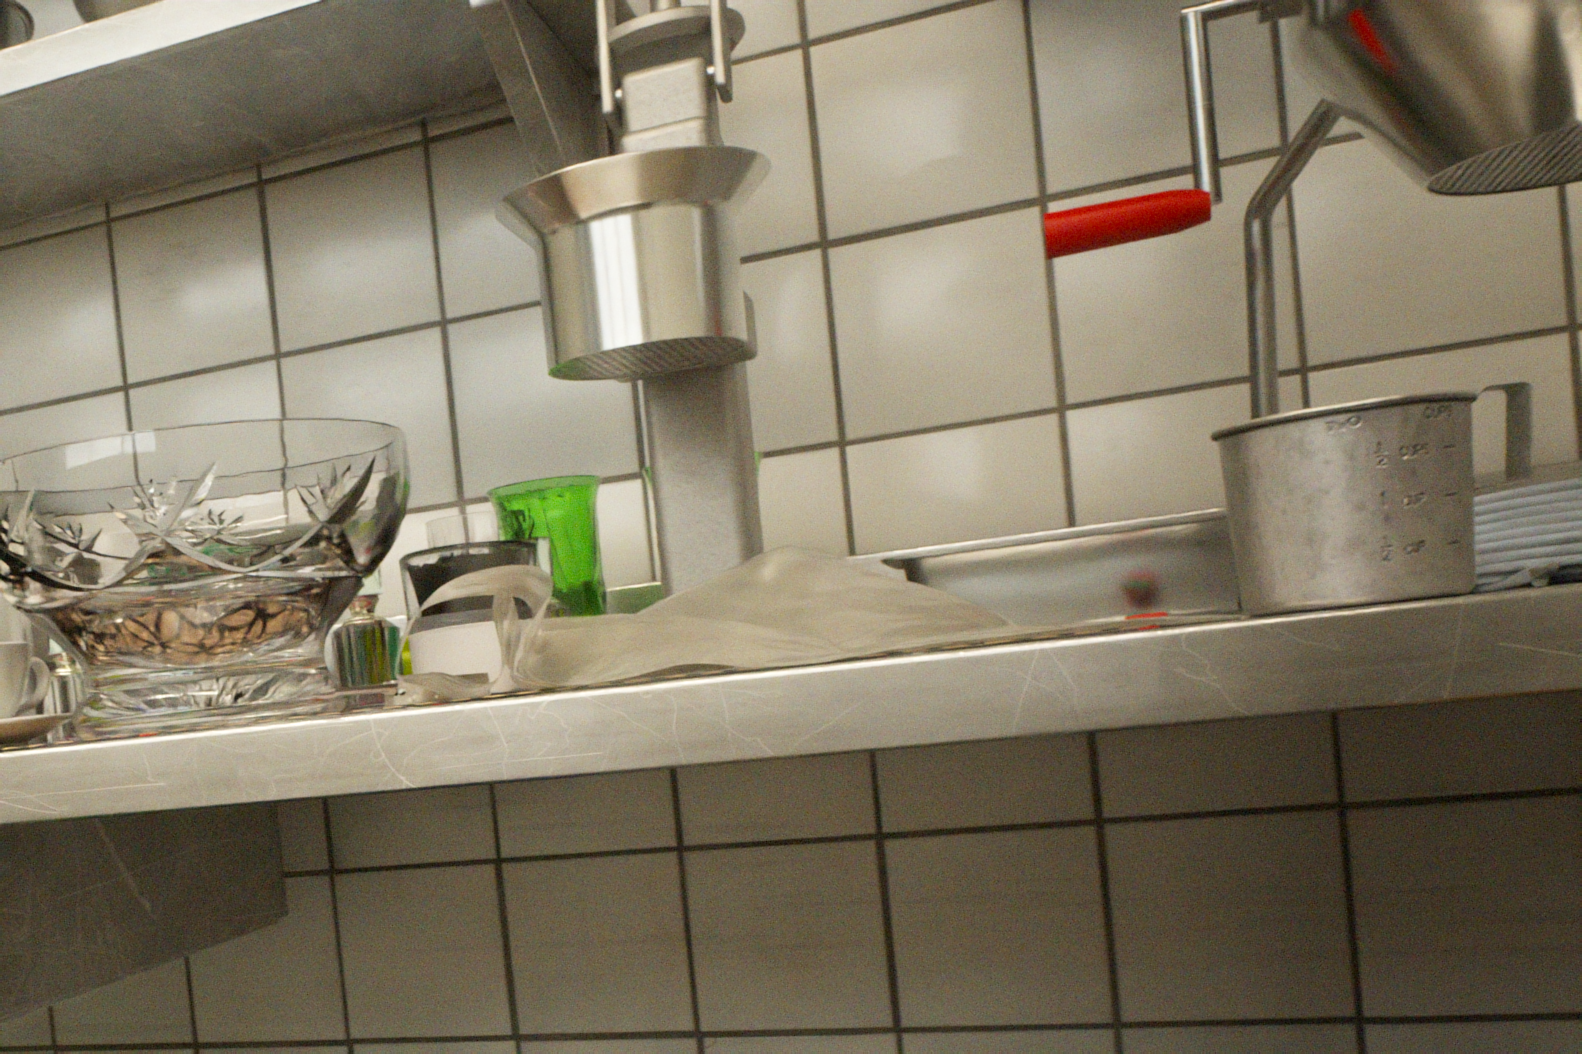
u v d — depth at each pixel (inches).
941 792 54.37
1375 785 49.54
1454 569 29.44
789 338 55.29
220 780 36.39
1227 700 28.61
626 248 38.82
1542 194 46.96
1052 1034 53.52
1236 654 28.50
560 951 59.85
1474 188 35.45
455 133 59.40
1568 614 26.62
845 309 54.54
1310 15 33.82
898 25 53.34
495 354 59.30
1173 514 50.52
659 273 38.70
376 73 54.59
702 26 45.60
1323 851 50.19
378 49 52.62
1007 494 52.98
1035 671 29.77
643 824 58.33
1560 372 47.10
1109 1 50.92
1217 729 51.08
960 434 53.41
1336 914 50.16
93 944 48.62
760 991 57.11
